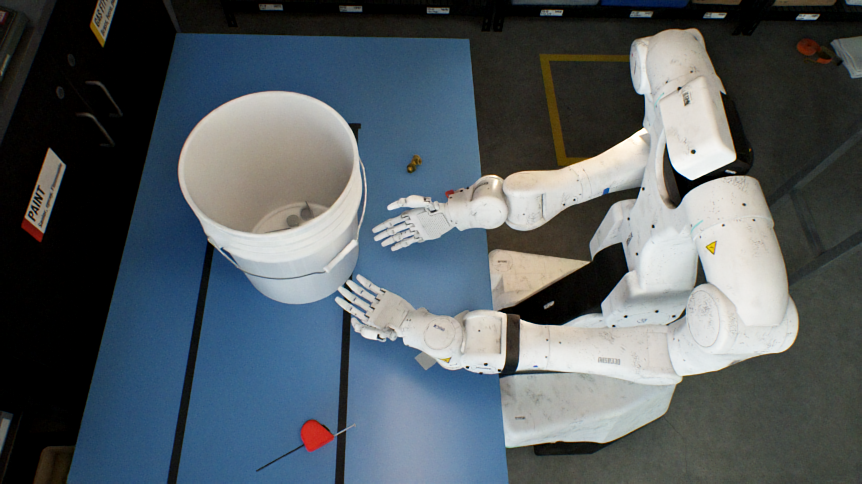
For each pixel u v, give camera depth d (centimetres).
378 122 147.3
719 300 72.2
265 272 106.0
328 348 118.9
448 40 162.4
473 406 115.0
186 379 114.4
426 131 146.8
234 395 113.4
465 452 110.8
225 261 126.8
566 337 98.2
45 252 128.5
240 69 153.1
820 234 222.3
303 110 106.1
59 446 155.5
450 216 115.5
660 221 90.5
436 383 116.8
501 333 98.8
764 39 271.9
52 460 157.8
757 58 265.7
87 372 145.7
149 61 183.9
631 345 96.7
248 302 122.6
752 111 250.2
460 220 113.5
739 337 71.5
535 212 111.2
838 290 211.3
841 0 288.2
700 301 76.1
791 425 187.1
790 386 193.2
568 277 133.3
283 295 117.6
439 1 271.8
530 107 244.3
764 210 74.1
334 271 115.1
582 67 256.9
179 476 106.1
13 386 143.4
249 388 114.2
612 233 115.7
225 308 121.7
